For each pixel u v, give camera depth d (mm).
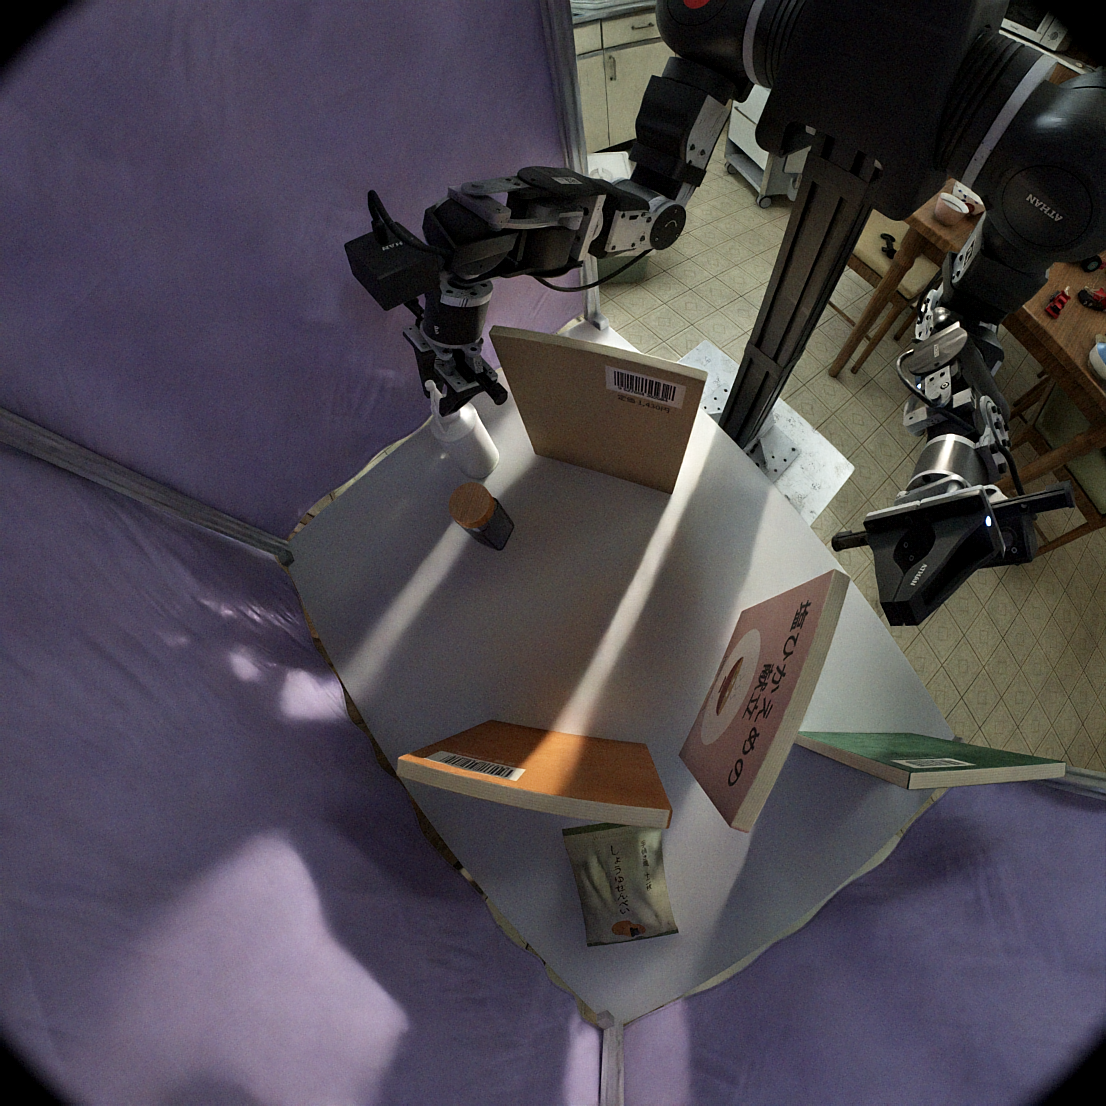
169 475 377
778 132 223
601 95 1417
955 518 175
